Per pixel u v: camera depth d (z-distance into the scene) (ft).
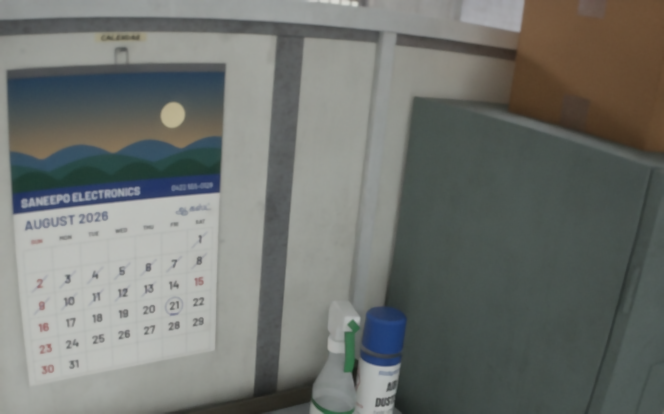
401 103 3.563
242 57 3.006
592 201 2.726
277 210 3.491
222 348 3.740
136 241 3.151
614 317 2.774
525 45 3.212
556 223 2.922
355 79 3.355
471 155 3.274
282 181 3.424
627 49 2.752
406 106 3.588
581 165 2.730
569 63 3.032
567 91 3.090
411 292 3.911
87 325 3.218
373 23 3.172
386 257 4.026
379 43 3.286
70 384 3.363
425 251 3.734
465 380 3.666
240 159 3.262
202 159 3.124
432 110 3.433
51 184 2.814
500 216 3.205
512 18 17.285
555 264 2.980
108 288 3.188
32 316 3.049
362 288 3.966
